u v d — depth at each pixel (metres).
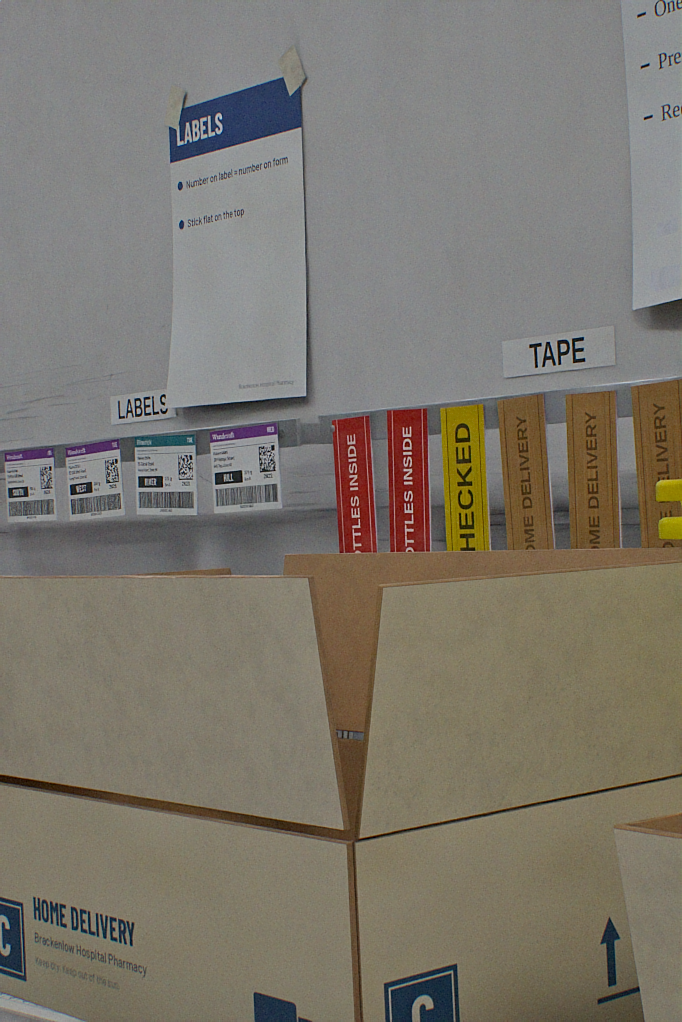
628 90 1.364
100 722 0.796
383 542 1.598
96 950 0.813
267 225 1.704
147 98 1.851
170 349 1.818
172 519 1.844
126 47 1.876
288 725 0.693
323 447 1.656
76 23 1.947
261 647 0.698
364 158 1.599
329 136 1.634
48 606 0.814
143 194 1.863
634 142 1.360
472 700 0.706
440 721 0.697
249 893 0.724
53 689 0.823
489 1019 0.721
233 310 1.744
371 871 0.683
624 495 1.384
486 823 0.723
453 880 0.711
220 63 1.754
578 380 1.415
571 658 0.740
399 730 0.683
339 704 0.988
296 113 1.665
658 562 0.766
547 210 1.434
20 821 0.860
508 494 1.371
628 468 1.380
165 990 0.772
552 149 1.427
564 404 1.326
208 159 1.771
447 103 1.516
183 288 1.807
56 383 2.005
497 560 0.908
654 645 0.773
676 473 1.247
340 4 1.616
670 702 0.787
